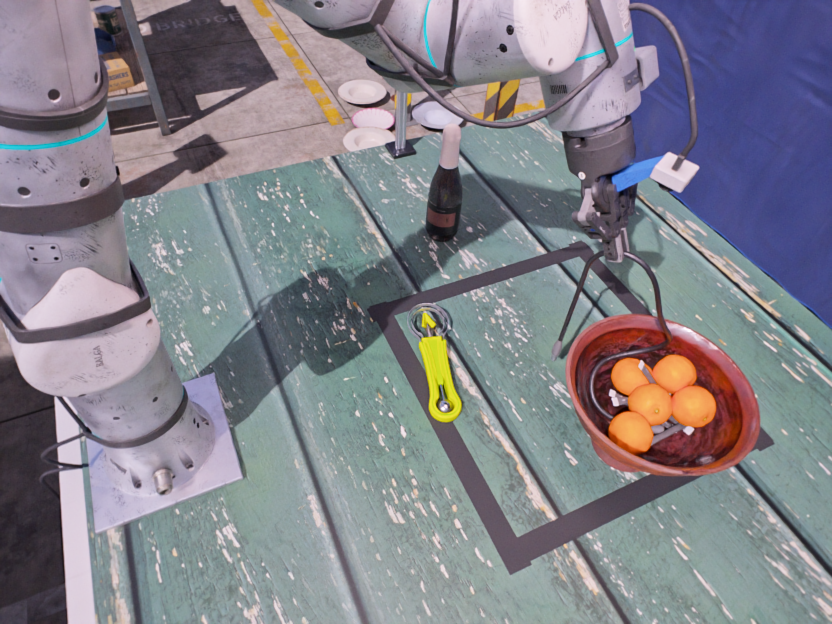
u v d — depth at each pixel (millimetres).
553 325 1065
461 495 838
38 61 362
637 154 1419
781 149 1082
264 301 1074
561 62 506
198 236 1186
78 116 394
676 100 1265
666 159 609
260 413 915
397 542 789
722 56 1137
